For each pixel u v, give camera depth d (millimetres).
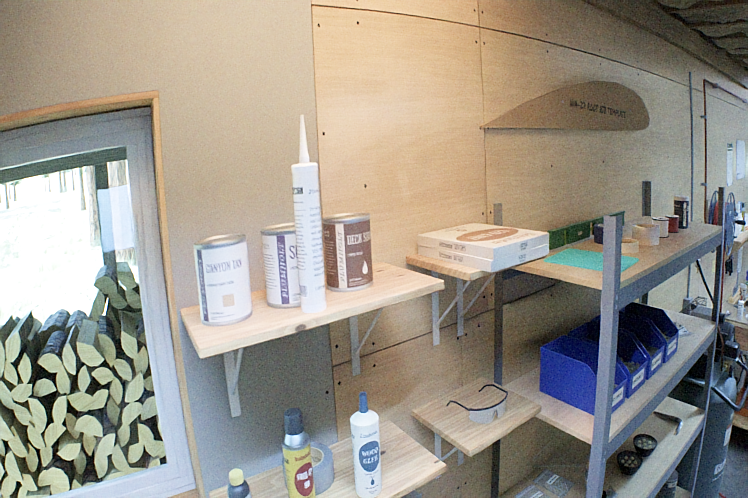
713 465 1983
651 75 2032
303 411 1133
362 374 1222
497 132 1414
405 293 945
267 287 914
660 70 2098
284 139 1036
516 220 1502
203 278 810
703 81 2466
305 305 861
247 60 965
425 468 1063
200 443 990
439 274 1335
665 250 1377
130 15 810
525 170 1506
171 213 911
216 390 1003
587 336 1618
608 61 1771
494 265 1034
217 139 950
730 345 1958
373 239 1198
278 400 1092
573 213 1693
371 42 1134
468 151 1352
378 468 978
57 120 836
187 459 1066
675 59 2223
